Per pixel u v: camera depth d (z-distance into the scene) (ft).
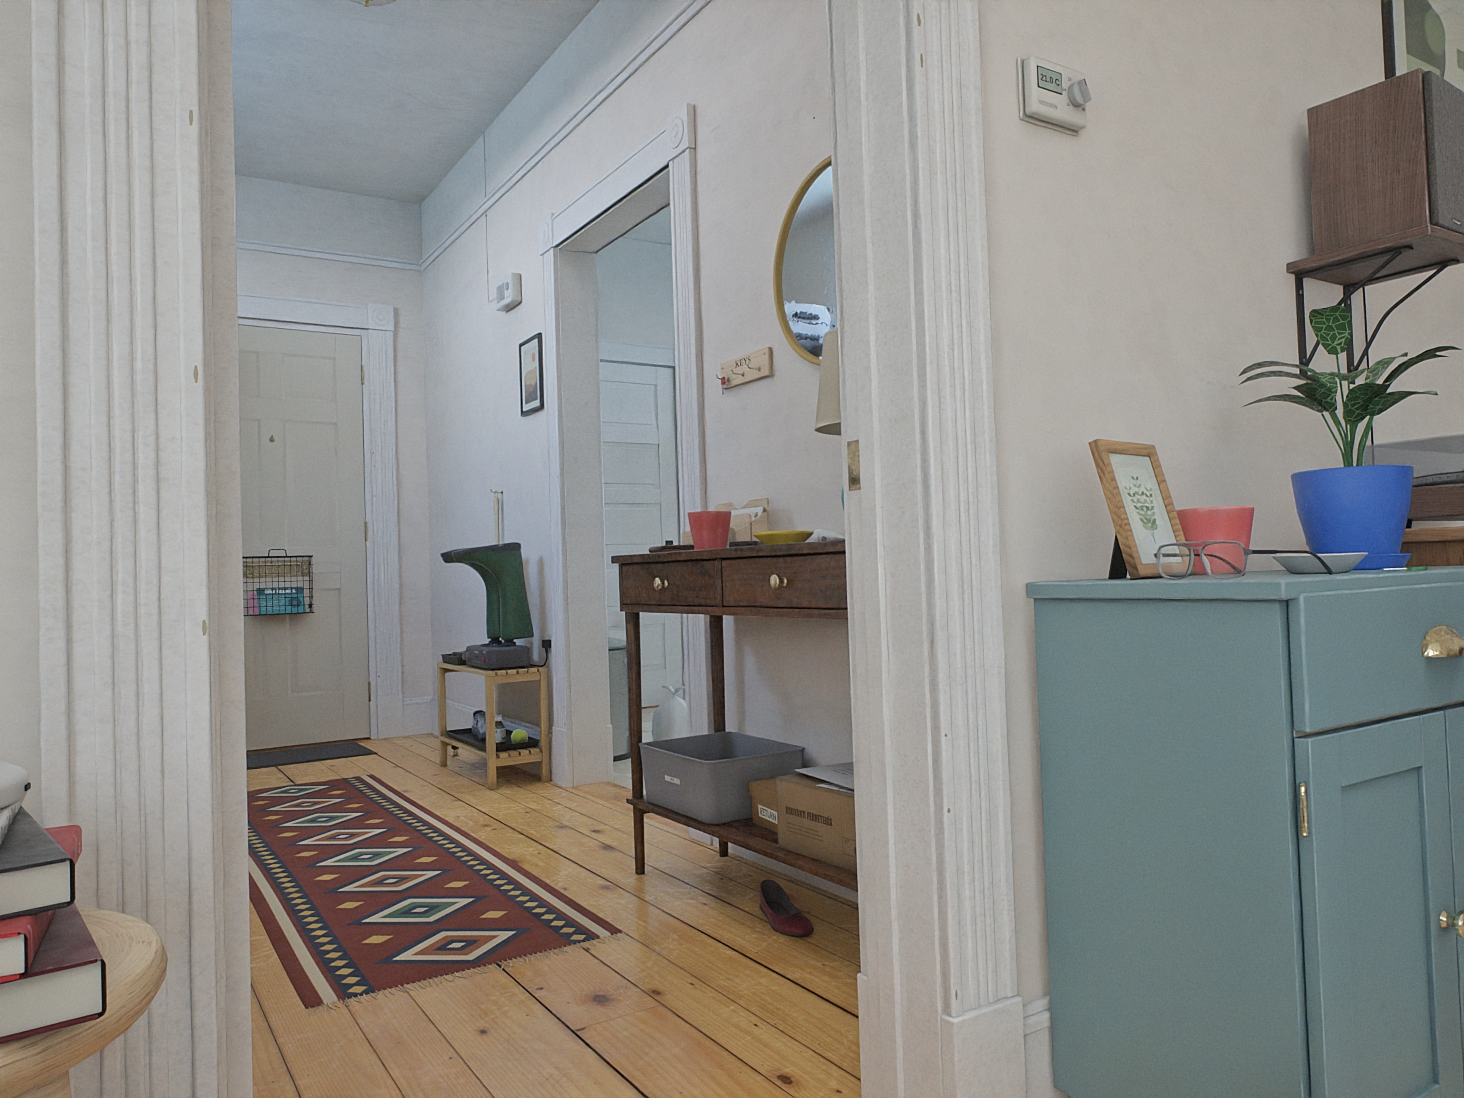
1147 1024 4.127
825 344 6.761
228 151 3.419
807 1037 5.671
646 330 20.107
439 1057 5.577
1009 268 4.716
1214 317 5.561
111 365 2.756
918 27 4.373
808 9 8.374
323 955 7.130
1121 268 5.152
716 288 9.633
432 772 13.884
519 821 10.925
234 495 3.386
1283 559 4.344
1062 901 4.478
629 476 19.802
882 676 4.515
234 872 3.341
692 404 9.933
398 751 15.697
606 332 19.641
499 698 14.788
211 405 3.136
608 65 11.513
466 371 15.851
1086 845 4.367
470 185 15.577
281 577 16.394
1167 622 4.028
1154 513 4.584
